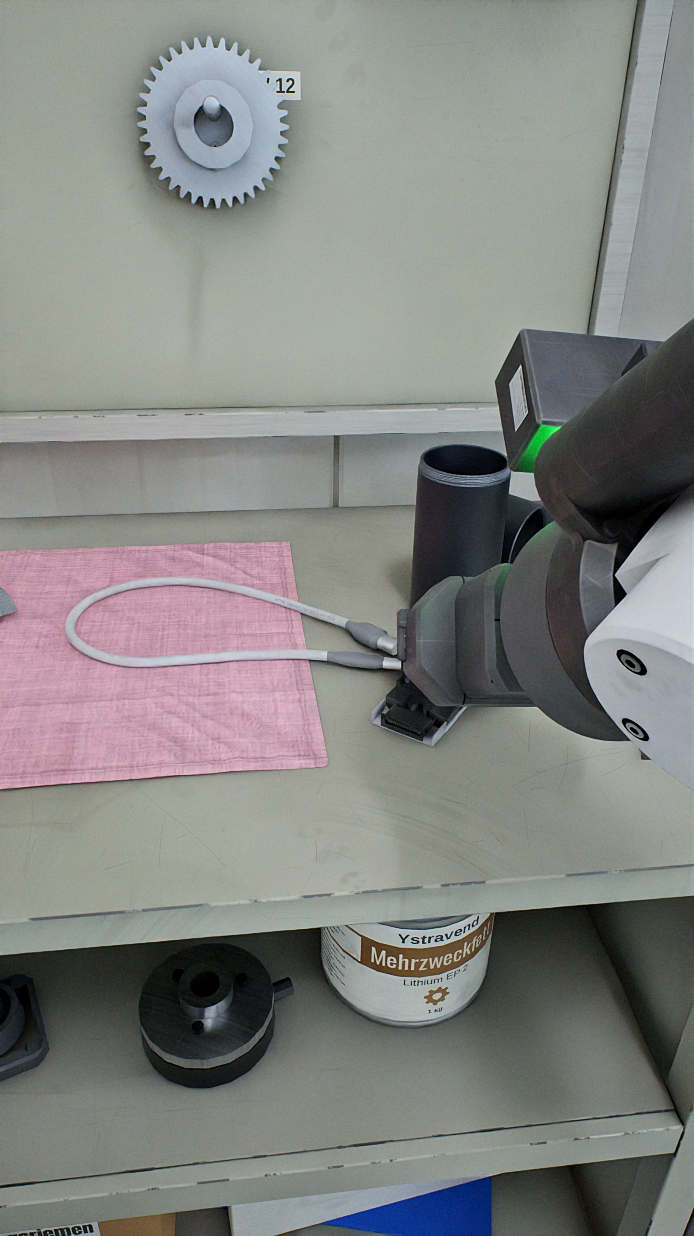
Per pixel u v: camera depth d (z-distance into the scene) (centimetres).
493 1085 59.5
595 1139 56.8
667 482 22.9
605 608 26.2
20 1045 61.3
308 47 57.8
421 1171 56.2
